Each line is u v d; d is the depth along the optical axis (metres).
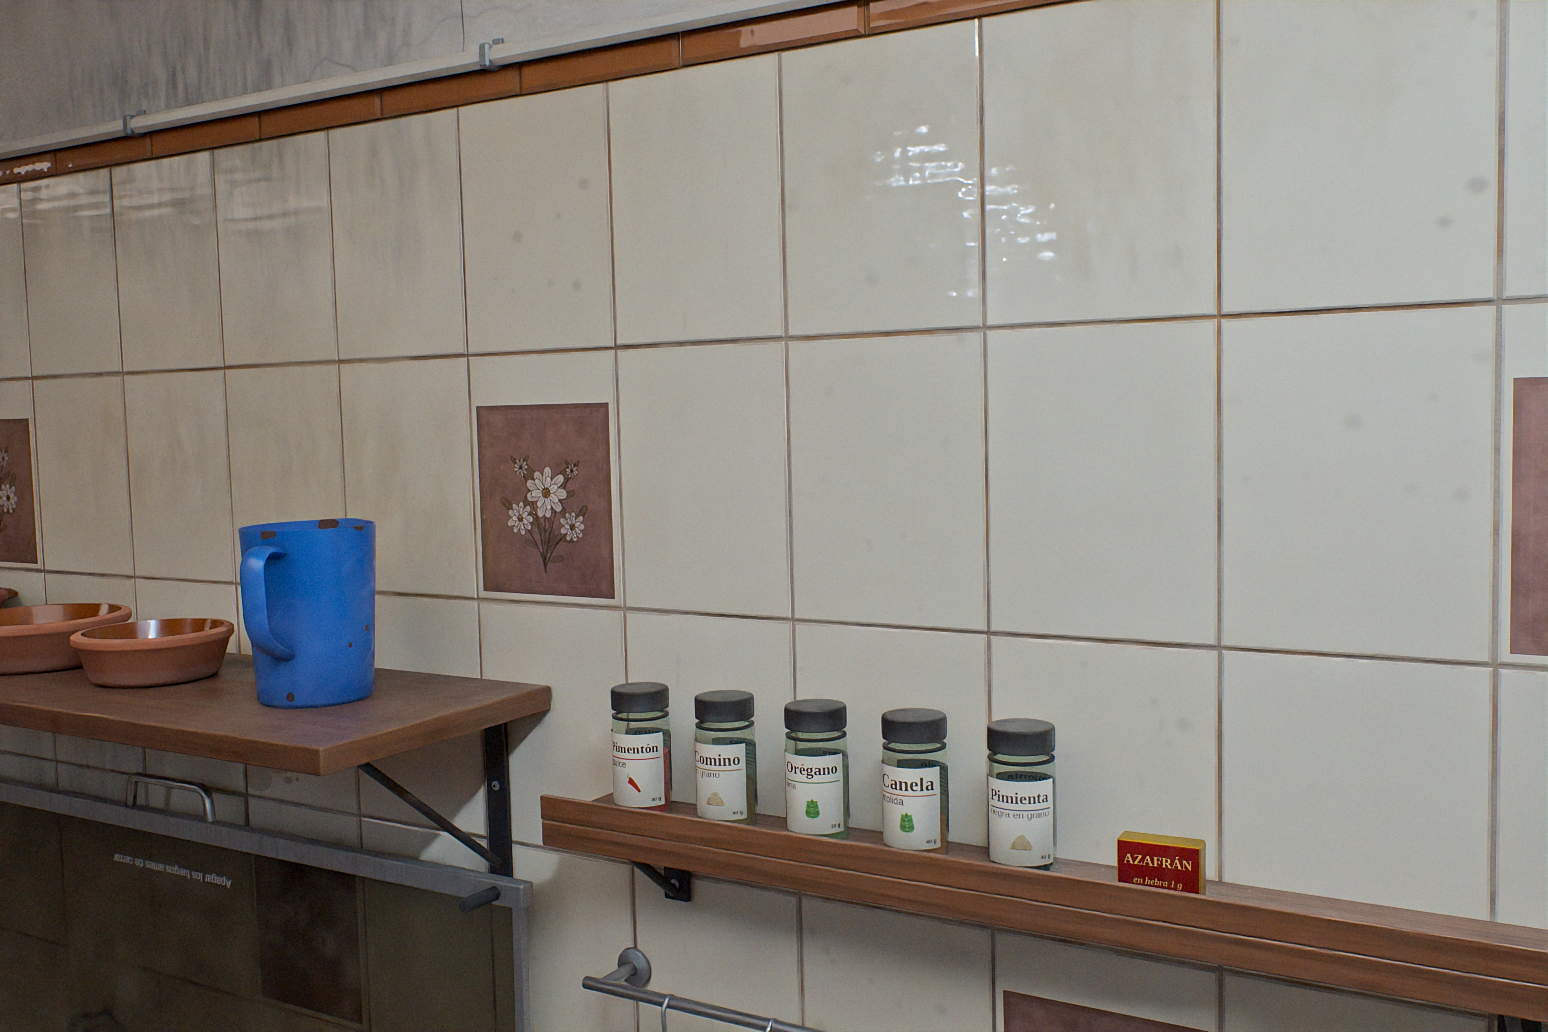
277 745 1.001
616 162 1.109
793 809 0.995
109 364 1.452
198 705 1.134
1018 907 0.885
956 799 1.002
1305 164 0.851
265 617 1.065
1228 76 0.870
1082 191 0.922
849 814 1.010
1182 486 0.903
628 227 1.108
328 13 1.255
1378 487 0.844
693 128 1.070
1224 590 0.895
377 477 1.269
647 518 1.120
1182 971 0.928
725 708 1.022
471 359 1.202
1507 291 0.802
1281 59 0.854
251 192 1.325
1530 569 0.807
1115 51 0.904
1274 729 0.886
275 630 1.104
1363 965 0.782
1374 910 0.849
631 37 1.075
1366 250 0.838
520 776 1.209
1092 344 0.926
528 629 1.192
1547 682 0.807
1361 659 0.858
